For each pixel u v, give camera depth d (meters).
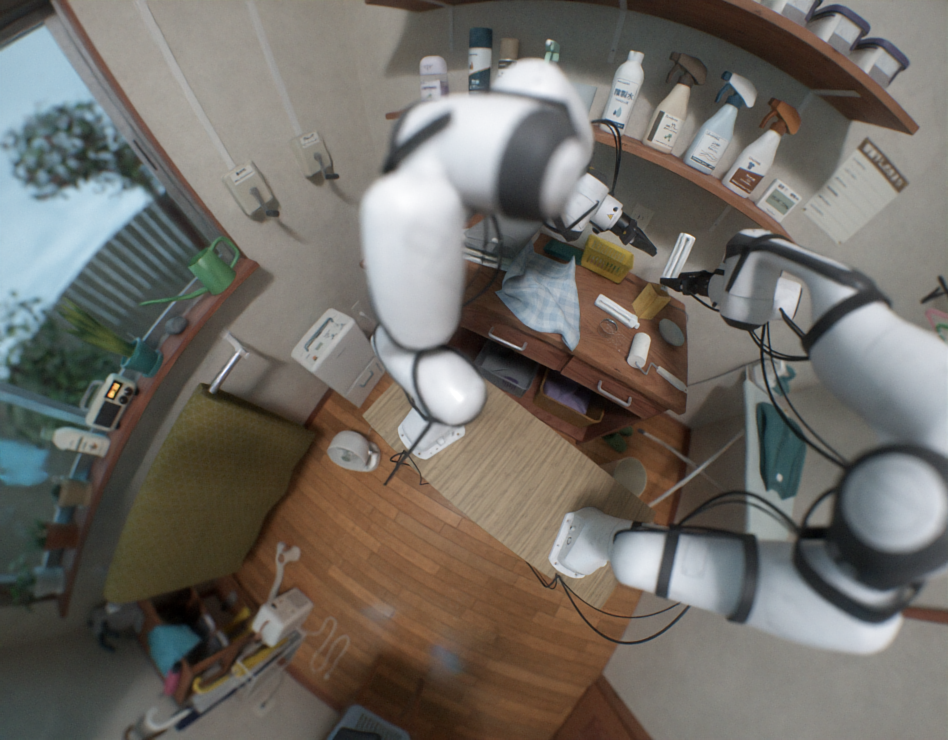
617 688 0.558
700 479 0.961
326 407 1.354
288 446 0.898
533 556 0.547
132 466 0.374
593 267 0.708
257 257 0.608
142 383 0.375
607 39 0.198
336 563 0.984
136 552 0.278
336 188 0.726
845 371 0.080
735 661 0.272
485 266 0.718
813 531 0.084
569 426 1.216
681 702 0.305
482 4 0.202
